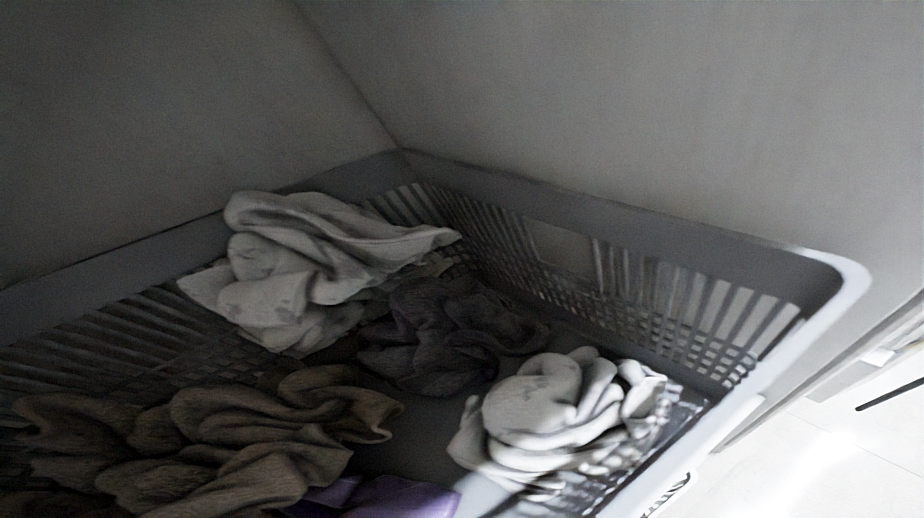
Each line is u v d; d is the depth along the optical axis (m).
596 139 0.182
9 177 0.226
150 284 0.256
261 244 0.219
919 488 0.643
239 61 0.253
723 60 0.118
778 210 0.152
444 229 0.254
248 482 0.202
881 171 0.117
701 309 0.214
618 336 0.334
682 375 0.316
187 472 0.201
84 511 0.192
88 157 0.240
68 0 0.200
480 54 0.182
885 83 0.099
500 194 0.250
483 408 0.198
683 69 0.128
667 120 0.149
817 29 0.098
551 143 0.206
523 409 0.192
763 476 0.691
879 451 0.694
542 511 0.269
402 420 0.342
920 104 0.098
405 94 0.260
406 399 0.358
